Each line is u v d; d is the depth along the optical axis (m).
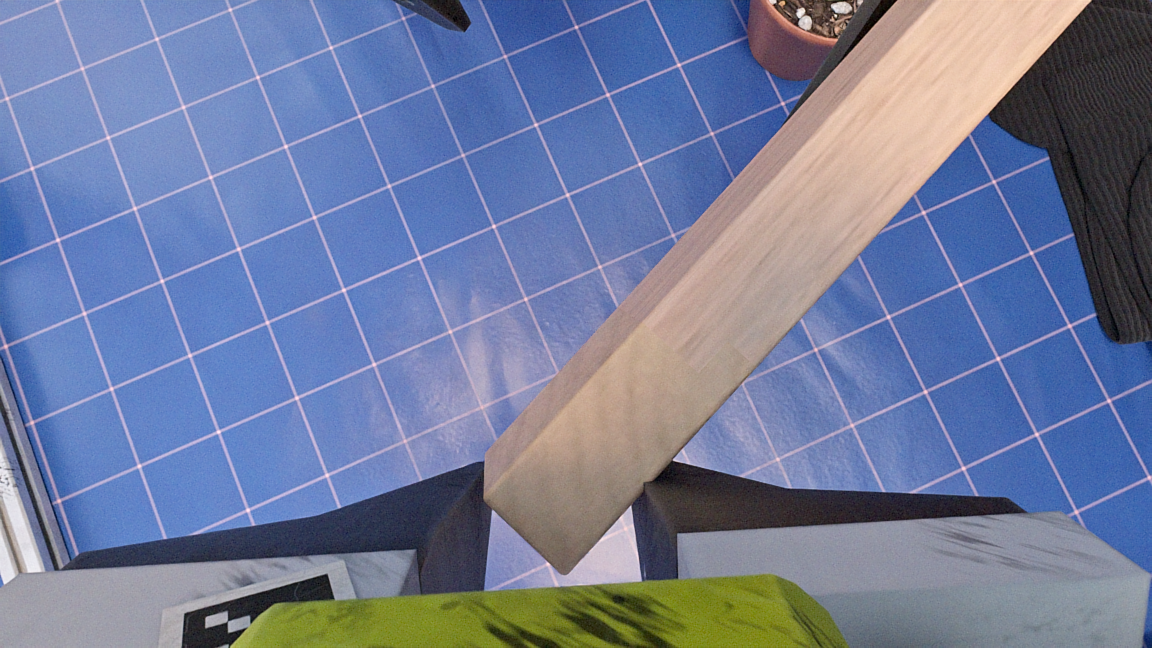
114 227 0.389
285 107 0.398
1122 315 0.377
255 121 0.397
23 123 0.396
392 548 0.074
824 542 0.066
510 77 0.402
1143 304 0.376
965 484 0.376
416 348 0.382
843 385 0.382
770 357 0.383
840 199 0.101
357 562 0.067
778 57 0.377
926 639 0.060
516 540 0.371
